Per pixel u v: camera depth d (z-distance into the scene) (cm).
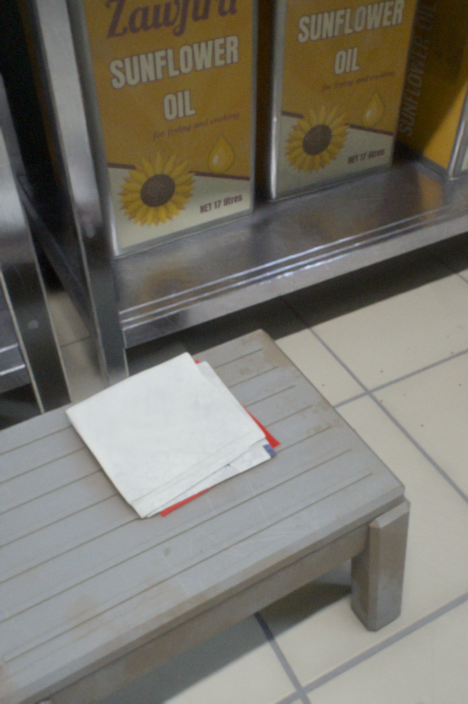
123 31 73.2
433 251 120.0
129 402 60.7
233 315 107.6
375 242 94.4
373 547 59.4
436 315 107.4
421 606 72.6
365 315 107.5
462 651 69.2
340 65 92.0
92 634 47.7
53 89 59.7
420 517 80.6
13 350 77.3
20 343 73.3
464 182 106.1
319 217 99.0
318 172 102.3
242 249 93.2
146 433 59.0
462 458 86.9
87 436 57.6
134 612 48.8
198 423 59.9
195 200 92.2
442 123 103.5
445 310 108.3
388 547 60.0
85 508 55.1
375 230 96.7
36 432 61.0
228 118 86.8
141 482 55.3
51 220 98.7
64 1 55.6
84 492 56.3
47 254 96.7
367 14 89.0
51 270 116.3
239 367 66.9
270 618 71.8
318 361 99.9
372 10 88.9
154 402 61.4
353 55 92.0
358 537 58.2
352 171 105.4
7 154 59.3
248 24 80.2
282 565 53.1
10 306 69.5
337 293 111.5
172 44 76.9
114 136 80.3
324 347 102.1
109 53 73.9
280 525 54.0
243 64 83.1
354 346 102.3
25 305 70.1
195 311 85.4
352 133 100.6
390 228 96.8
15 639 47.5
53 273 115.6
